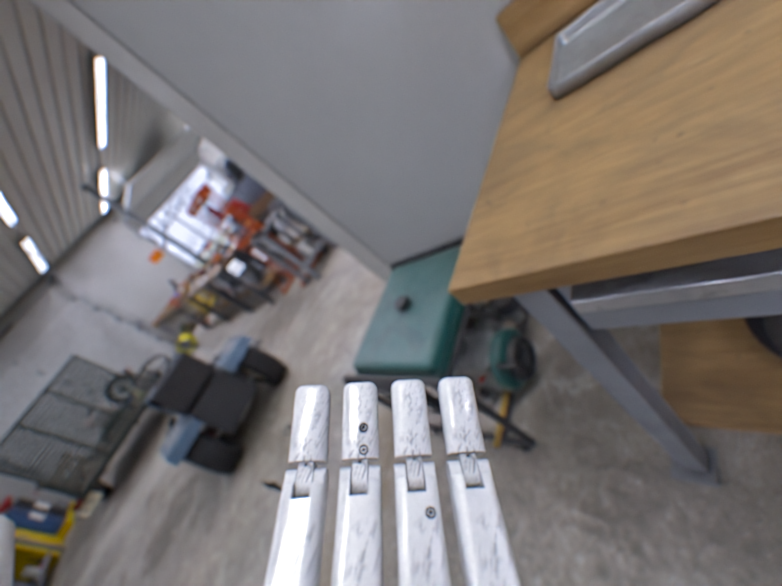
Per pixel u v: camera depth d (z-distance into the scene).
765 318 0.748
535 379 1.290
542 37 0.708
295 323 3.703
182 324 9.853
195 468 3.399
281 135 1.229
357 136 1.117
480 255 0.450
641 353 1.077
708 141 0.301
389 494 1.479
